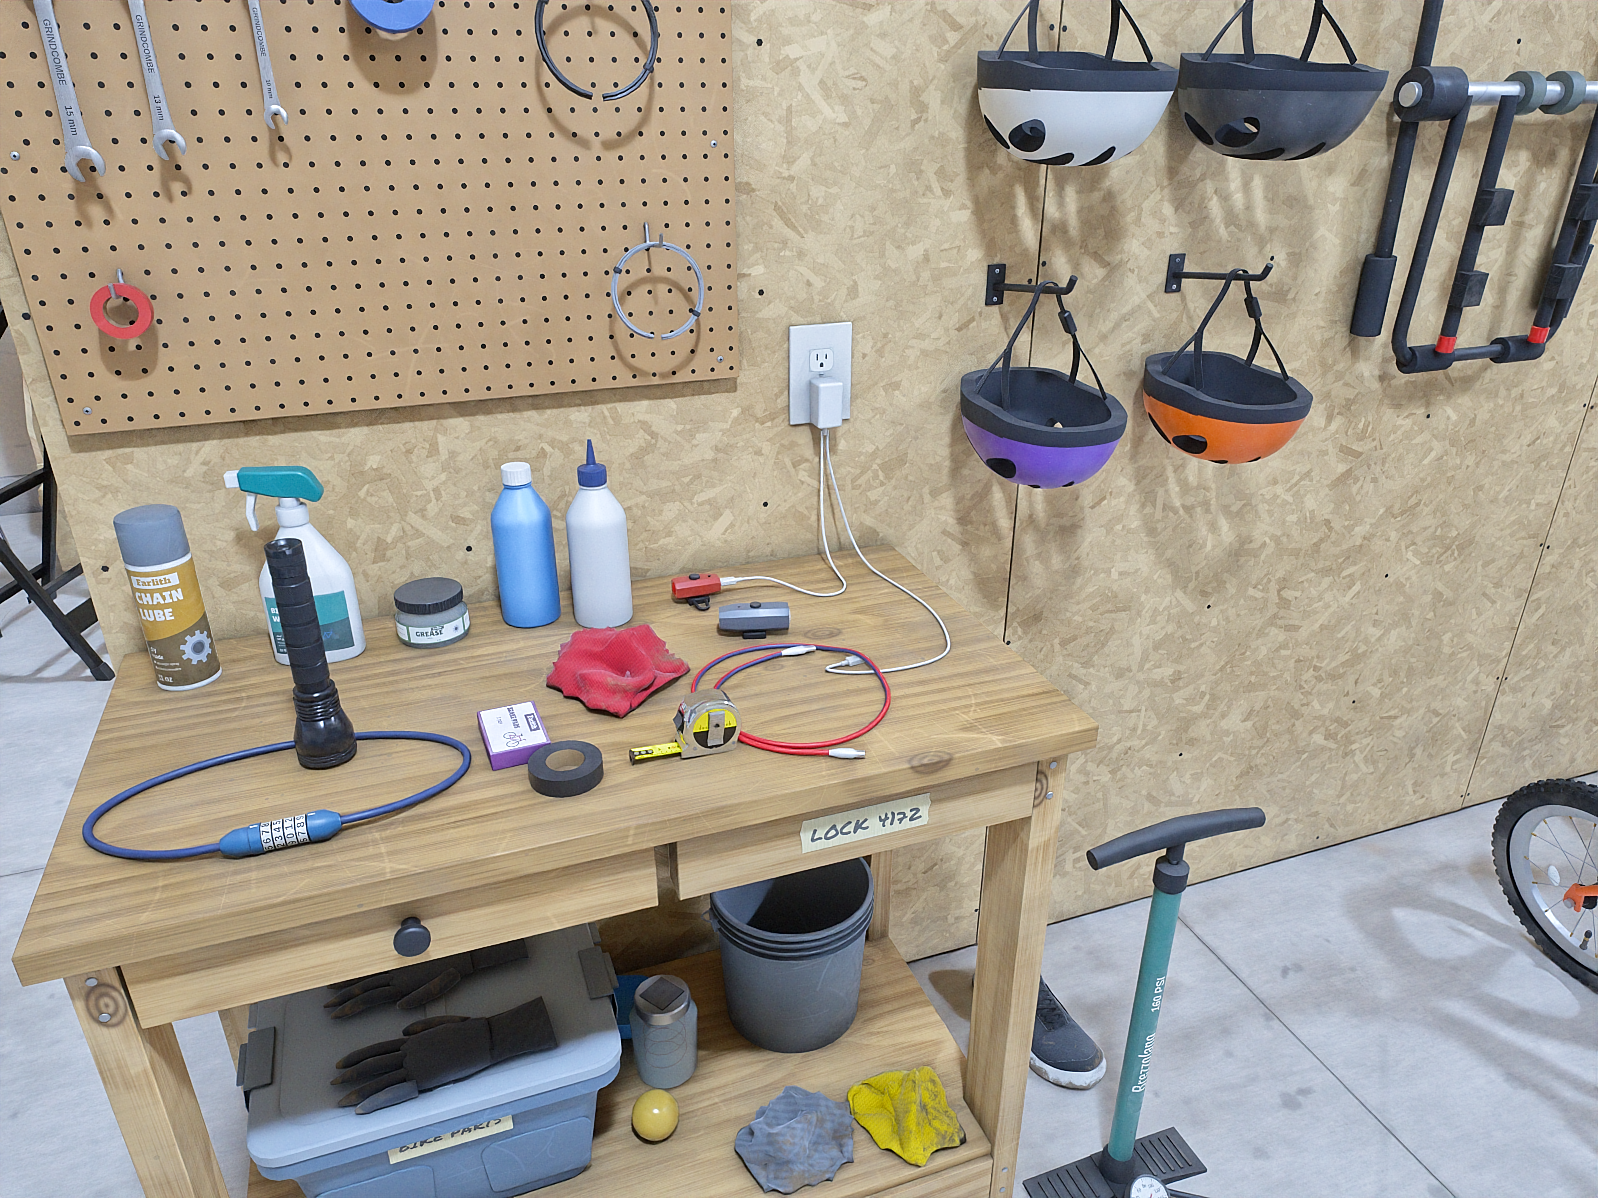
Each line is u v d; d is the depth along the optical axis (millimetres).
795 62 1327
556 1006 1395
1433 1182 1655
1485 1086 1812
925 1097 1513
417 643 1329
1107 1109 1769
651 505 1494
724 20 1260
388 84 1170
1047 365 1624
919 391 1567
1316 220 1687
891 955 1797
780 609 1352
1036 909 1303
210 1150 1125
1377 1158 1691
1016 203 1502
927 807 1175
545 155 1252
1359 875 2289
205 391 1228
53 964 882
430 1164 1314
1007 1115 1450
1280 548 1945
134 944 899
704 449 1488
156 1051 1000
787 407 1505
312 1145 1212
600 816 1037
